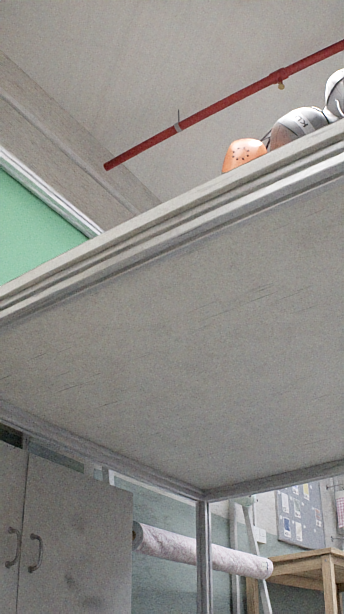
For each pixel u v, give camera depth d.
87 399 1.464
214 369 1.332
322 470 1.908
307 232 0.942
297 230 0.938
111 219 3.182
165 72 2.945
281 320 1.162
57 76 2.951
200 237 0.892
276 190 0.806
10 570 1.476
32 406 1.504
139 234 0.939
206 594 1.923
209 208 0.874
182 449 1.763
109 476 2.261
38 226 1.905
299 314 1.144
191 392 1.430
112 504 1.918
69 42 2.778
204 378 1.368
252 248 0.977
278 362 1.307
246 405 1.497
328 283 1.059
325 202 0.883
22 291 1.069
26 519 1.590
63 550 1.663
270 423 1.600
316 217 0.912
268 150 3.396
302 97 3.066
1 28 2.686
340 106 1.588
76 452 1.675
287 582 3.421
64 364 1.311
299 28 2.704
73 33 2.734
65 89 3.024
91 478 1.878
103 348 1.251
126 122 3.225
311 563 2.936
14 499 1.580
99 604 1.700
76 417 1.560
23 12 2.618
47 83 2.986
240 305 1.118
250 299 1.101
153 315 1.145
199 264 1.013
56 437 1.591
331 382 1.395
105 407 1.504
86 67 2.910
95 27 2.710
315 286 1.066
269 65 2.899
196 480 2.028
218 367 1.324
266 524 3.556
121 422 1.586
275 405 1.500
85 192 3.050
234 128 3.261
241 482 2.057
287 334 1.207
